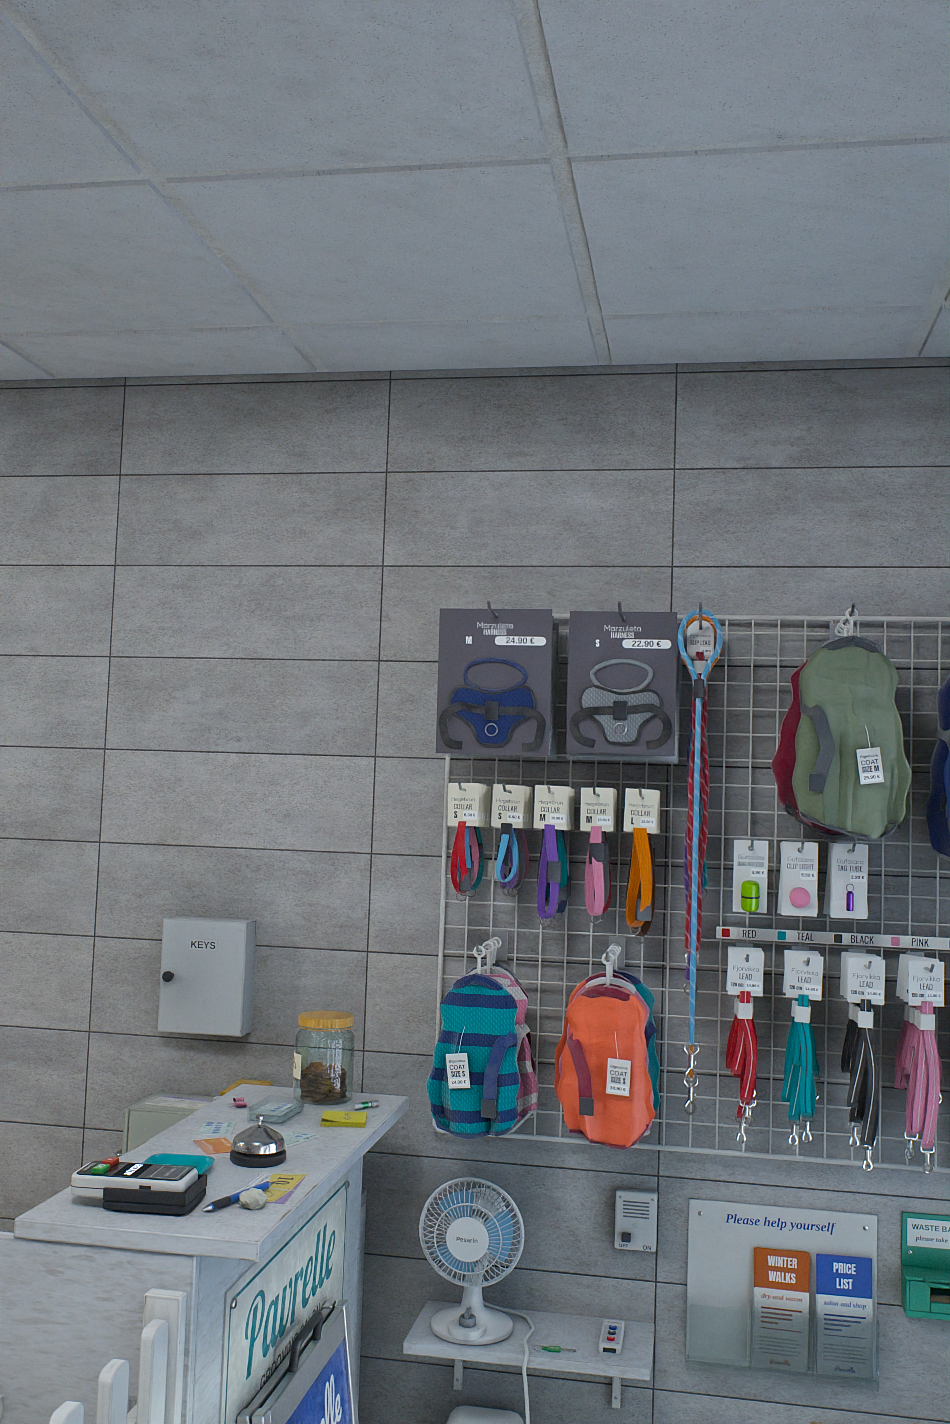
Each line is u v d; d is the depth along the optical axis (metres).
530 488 2.701
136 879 2.783
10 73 1.656
